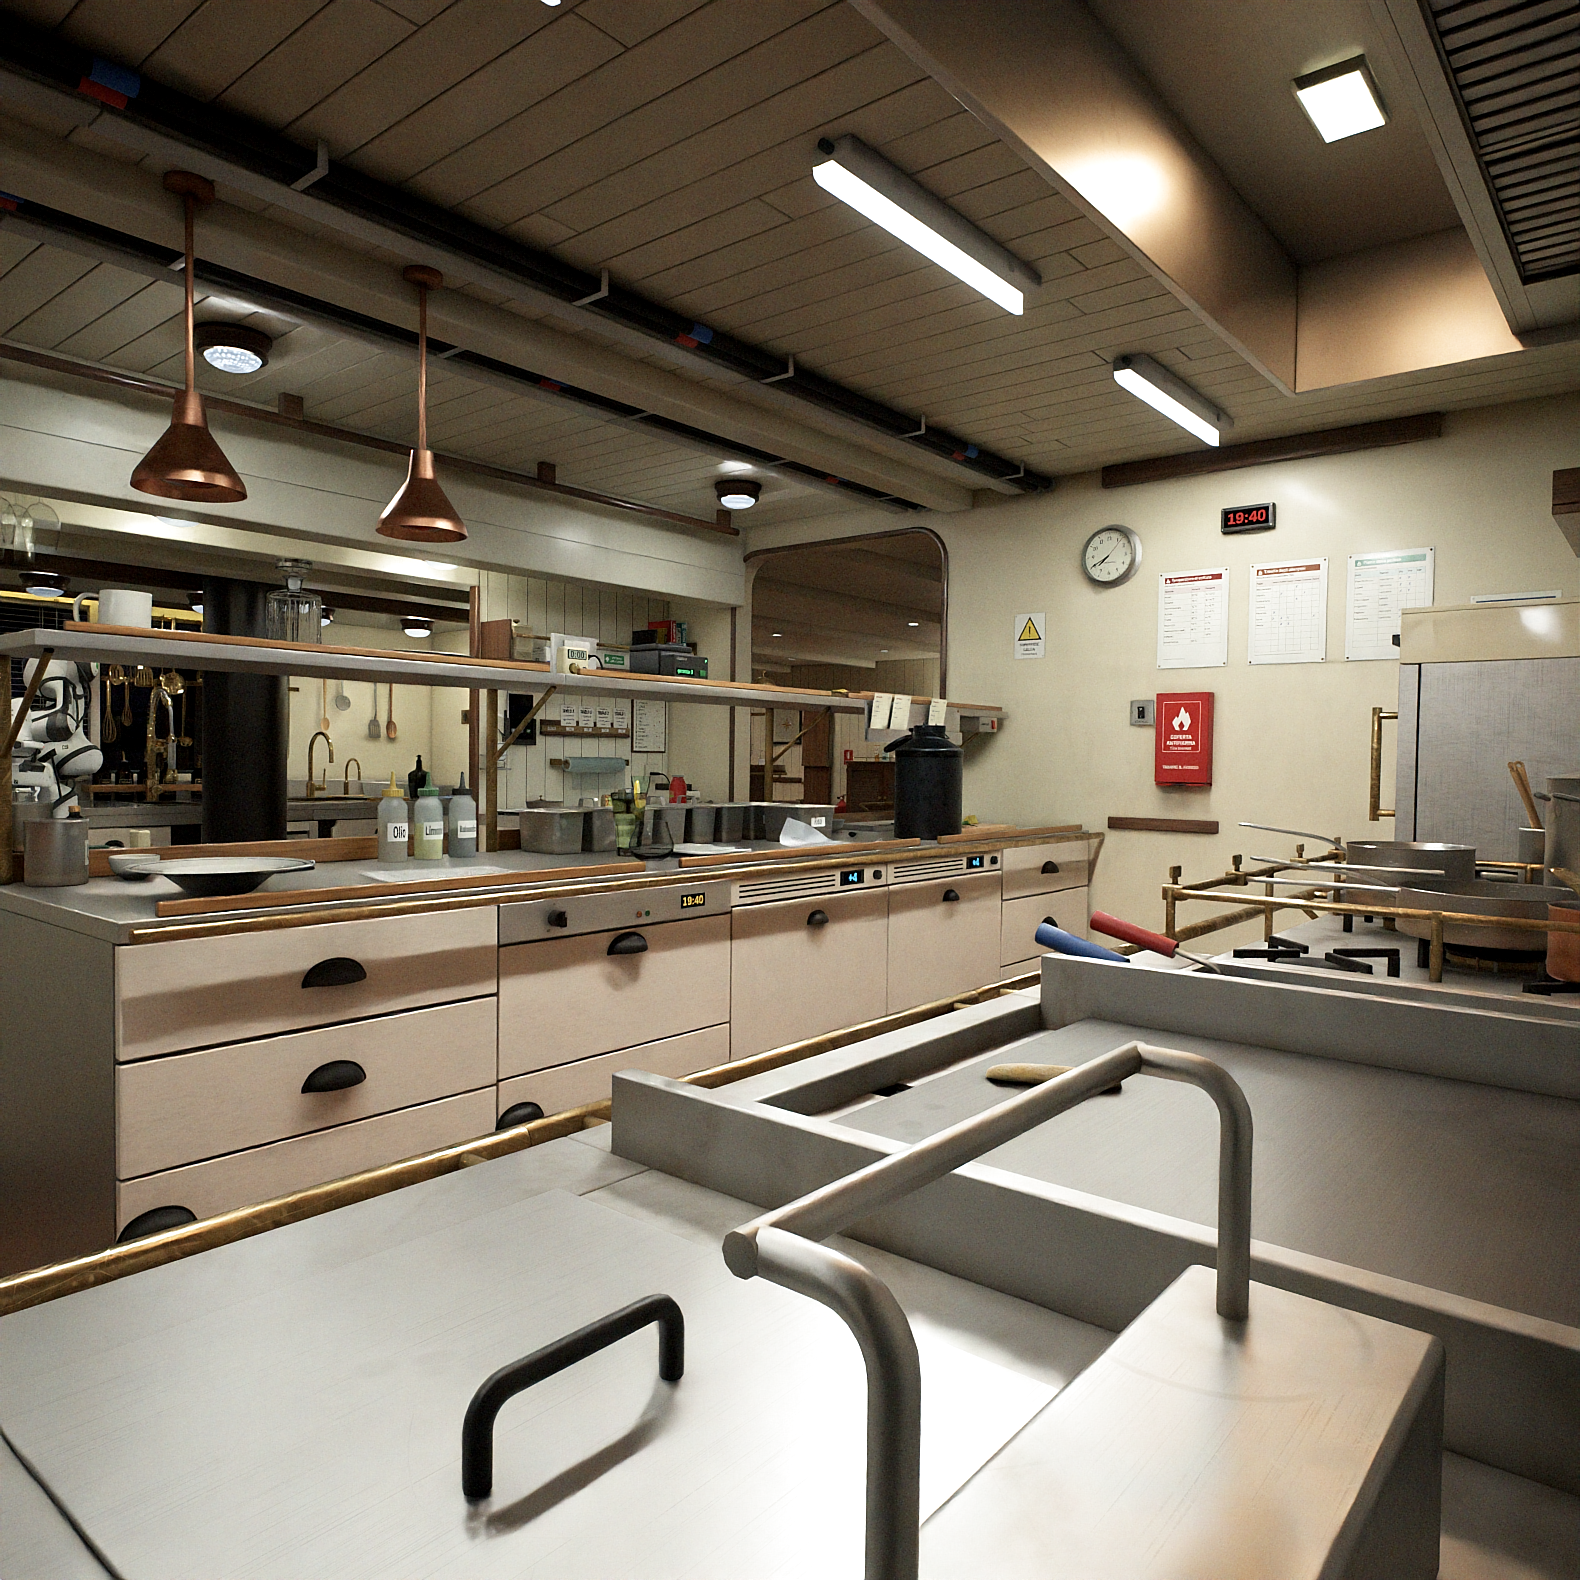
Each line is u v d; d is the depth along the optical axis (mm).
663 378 2861
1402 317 2077
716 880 2285
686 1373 440
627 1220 585
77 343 2725
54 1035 1627
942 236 2047
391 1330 470
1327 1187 667
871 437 3277
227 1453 386
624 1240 560
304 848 2277
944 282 2312
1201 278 1787
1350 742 3280
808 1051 978
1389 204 1944
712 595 4644
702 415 3005
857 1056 926
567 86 1656
